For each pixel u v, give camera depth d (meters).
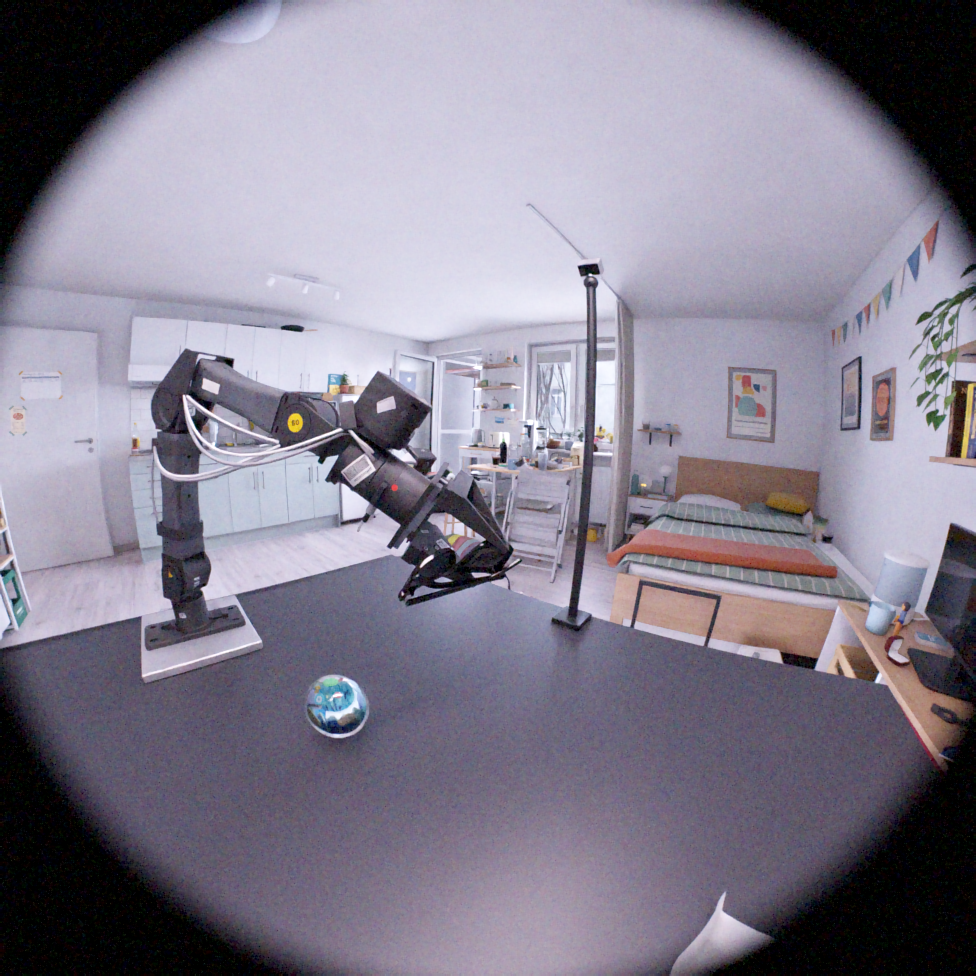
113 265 1.372
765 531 1.984
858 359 1.490
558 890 0.166
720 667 0.452
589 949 0.120
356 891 0.155
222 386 0.354
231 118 0.707
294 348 3.155
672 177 1.111
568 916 0.145
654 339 3.250
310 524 3.409
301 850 0.178
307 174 1.134
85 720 0.216
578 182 1.287
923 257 0.744
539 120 0.904
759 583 1.295
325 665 0.459
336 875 0.164
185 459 0.391
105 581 1.590
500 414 4.486
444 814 0.242
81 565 1.694
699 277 2.078
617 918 0.139
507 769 0.305
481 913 0.149
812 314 2.091
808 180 0.842
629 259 2.039
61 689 0.237
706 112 0.710
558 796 0.265
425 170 1.232
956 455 0.559
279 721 0.326
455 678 0.469
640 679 0.455
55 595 1.256
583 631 0.607
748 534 1.922
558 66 0.649
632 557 1.639
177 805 0.177
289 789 0.236
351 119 0.852
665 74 0.609
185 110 0.612
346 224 1.655
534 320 3.775
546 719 0.386
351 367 4.115
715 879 0.152
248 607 0.579
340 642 0.527
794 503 2.236
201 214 1.208
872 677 0.771
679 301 2.624
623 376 2.868
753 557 1.365
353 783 0.263
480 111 0.869
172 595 0.396
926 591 0.750
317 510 3.402
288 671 0.426
